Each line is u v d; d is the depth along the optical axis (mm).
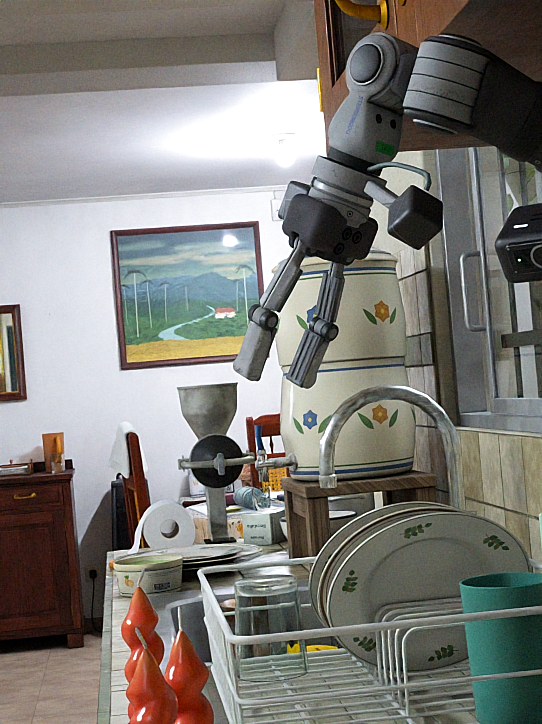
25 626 6478
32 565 6492
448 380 2294
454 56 752
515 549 1223
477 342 2279
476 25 856
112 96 4694
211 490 2765
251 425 5672
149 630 883
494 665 1057
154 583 2087
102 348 6988
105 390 6984
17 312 6914
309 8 3321
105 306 6996
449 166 2282
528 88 766
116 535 6683
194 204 7067
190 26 3871
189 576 2259
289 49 3707
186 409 2728
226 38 3992
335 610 1230
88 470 6961
